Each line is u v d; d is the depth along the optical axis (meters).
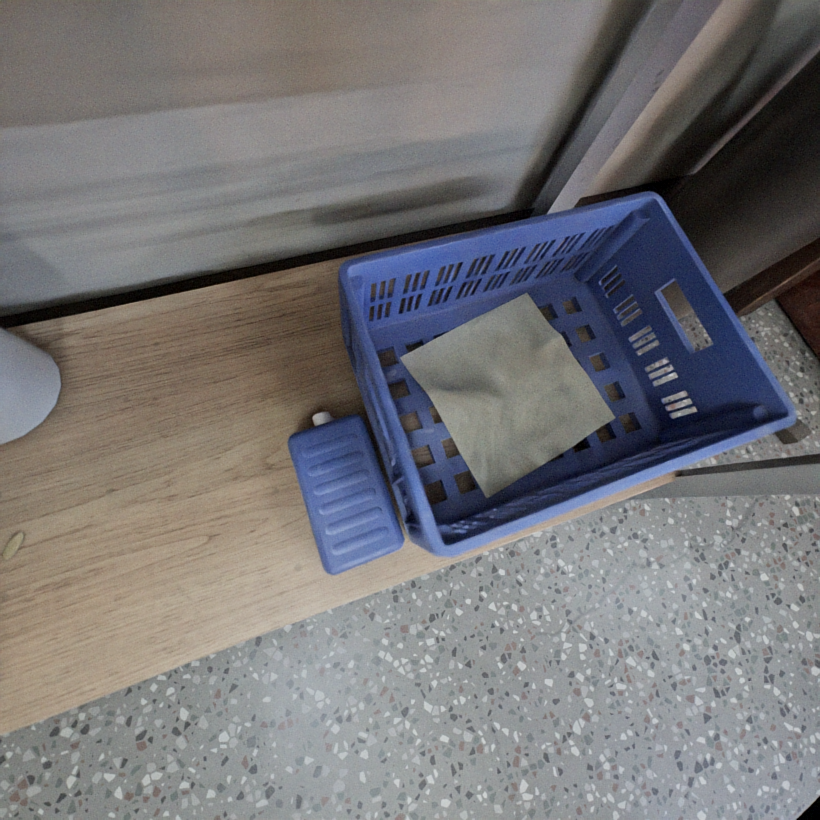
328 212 0.585
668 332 0.497
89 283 0.571
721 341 0.438
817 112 0.471
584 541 0.703
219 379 0.523
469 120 0.509
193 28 0.338
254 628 0.444
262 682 0.597
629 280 0.531
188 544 0.462
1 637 0.421
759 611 0.697
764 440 0.795
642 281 0.512
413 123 0.488
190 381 0.519
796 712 0.656
